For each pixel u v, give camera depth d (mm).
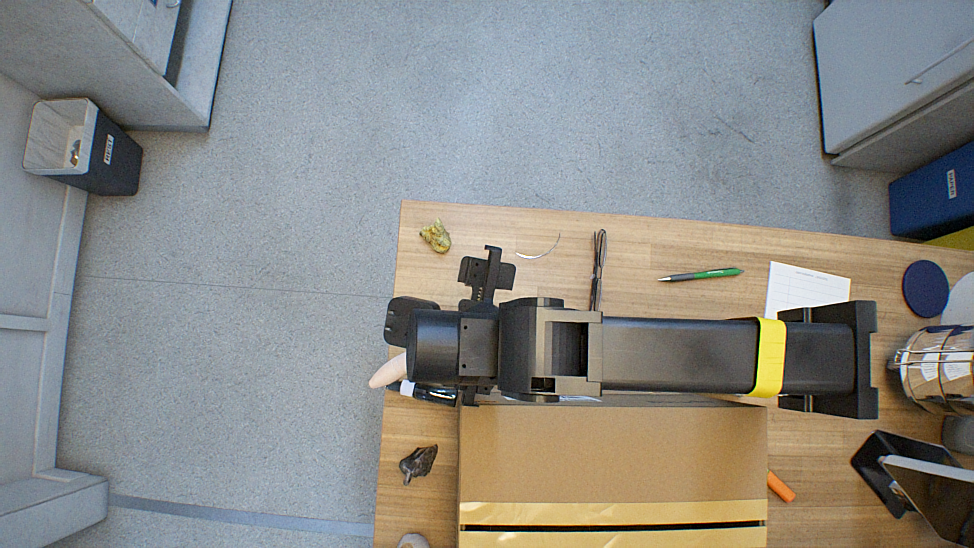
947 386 632
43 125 1448
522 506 566
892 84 1366
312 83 1763
